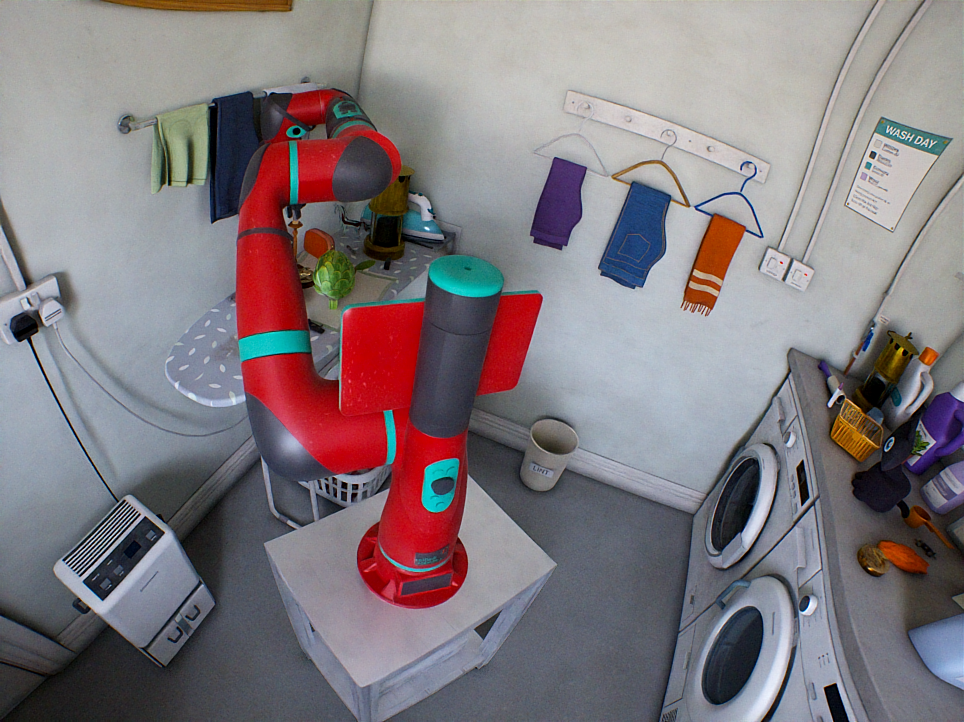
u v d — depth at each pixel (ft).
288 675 3.822
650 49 3.919
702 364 5.417
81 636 3.260
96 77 2.181
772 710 2.429
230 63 3.218
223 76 3.227
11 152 1.926
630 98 4.268
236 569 4.668
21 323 2.157
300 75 4.130
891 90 3.143
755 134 3.943
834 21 3.068
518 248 5.555
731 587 3.707
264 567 4.797
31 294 2.221
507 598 2.780
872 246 3.893
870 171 3.547
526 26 4.217
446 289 1.646
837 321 4.467
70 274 2.570
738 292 4.836
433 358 1.823
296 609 3.275
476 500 3.373
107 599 2.563
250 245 2.088
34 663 2.924
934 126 3.143
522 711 3.959
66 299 2.597
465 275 1.683
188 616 3.581
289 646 4.105
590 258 5.304
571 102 4.459
